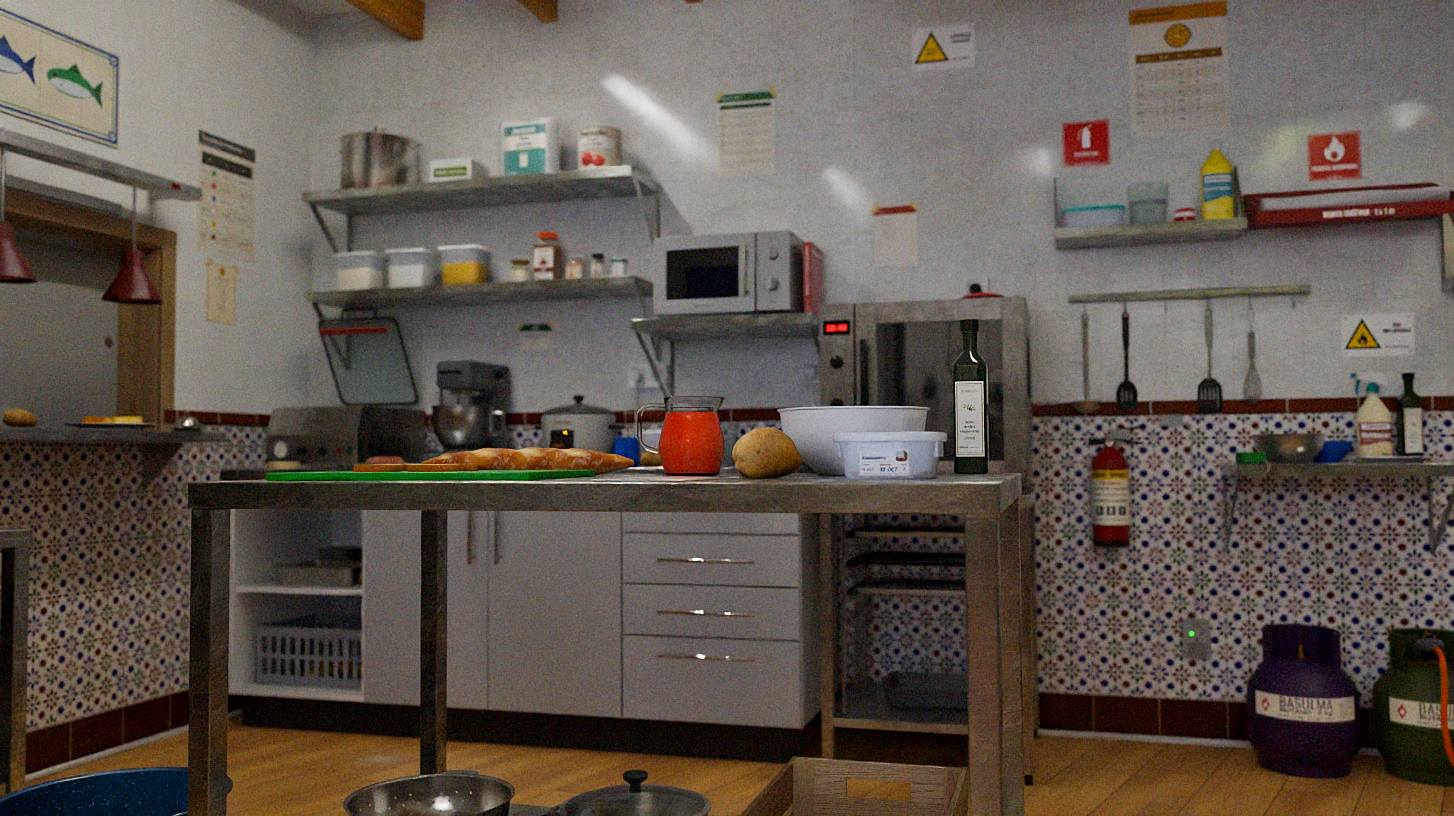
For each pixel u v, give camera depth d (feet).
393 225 14.859
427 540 7.786
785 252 12.068
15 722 8.521
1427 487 11.475
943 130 12.955
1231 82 12.139
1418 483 11.499
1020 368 10.673
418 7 14.749
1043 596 12.446
